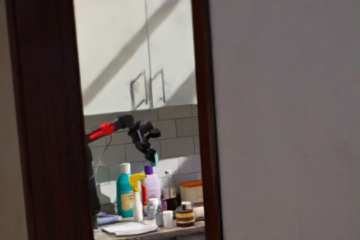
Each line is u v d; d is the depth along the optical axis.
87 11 4.517
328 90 1.372
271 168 1.543
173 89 4.764
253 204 1.611
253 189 1.604
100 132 4.532
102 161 4.966
